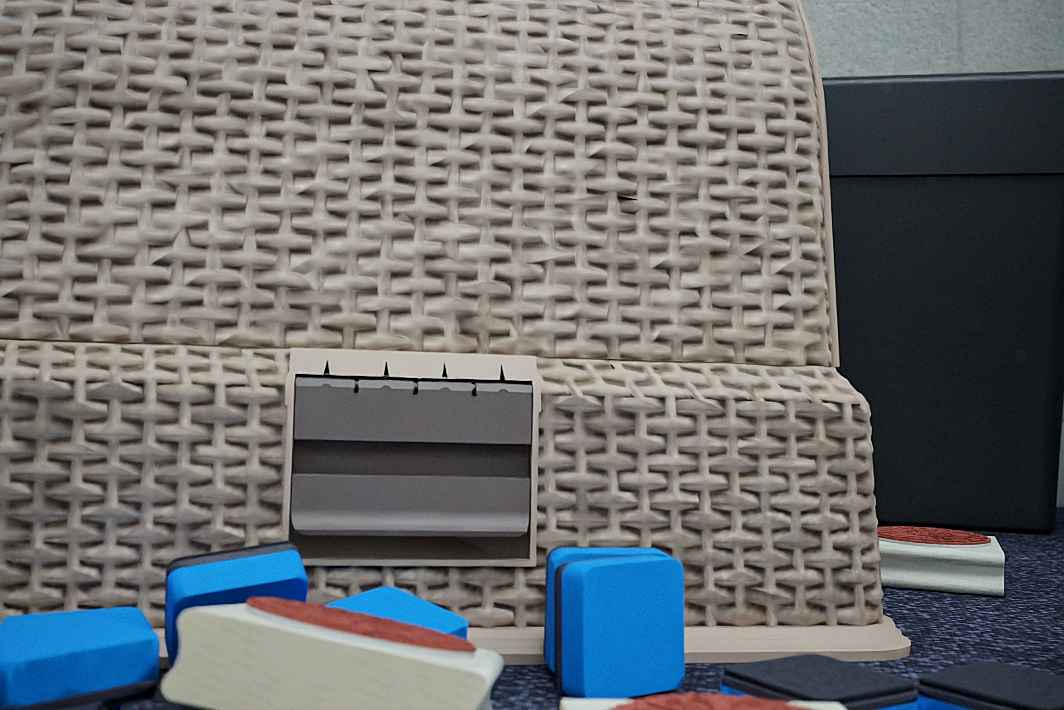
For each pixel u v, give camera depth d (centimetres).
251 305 49.9
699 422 51.4
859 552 52.2
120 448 47.3
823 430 52.4
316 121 51.5
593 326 52.3
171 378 48.0
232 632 32.2
